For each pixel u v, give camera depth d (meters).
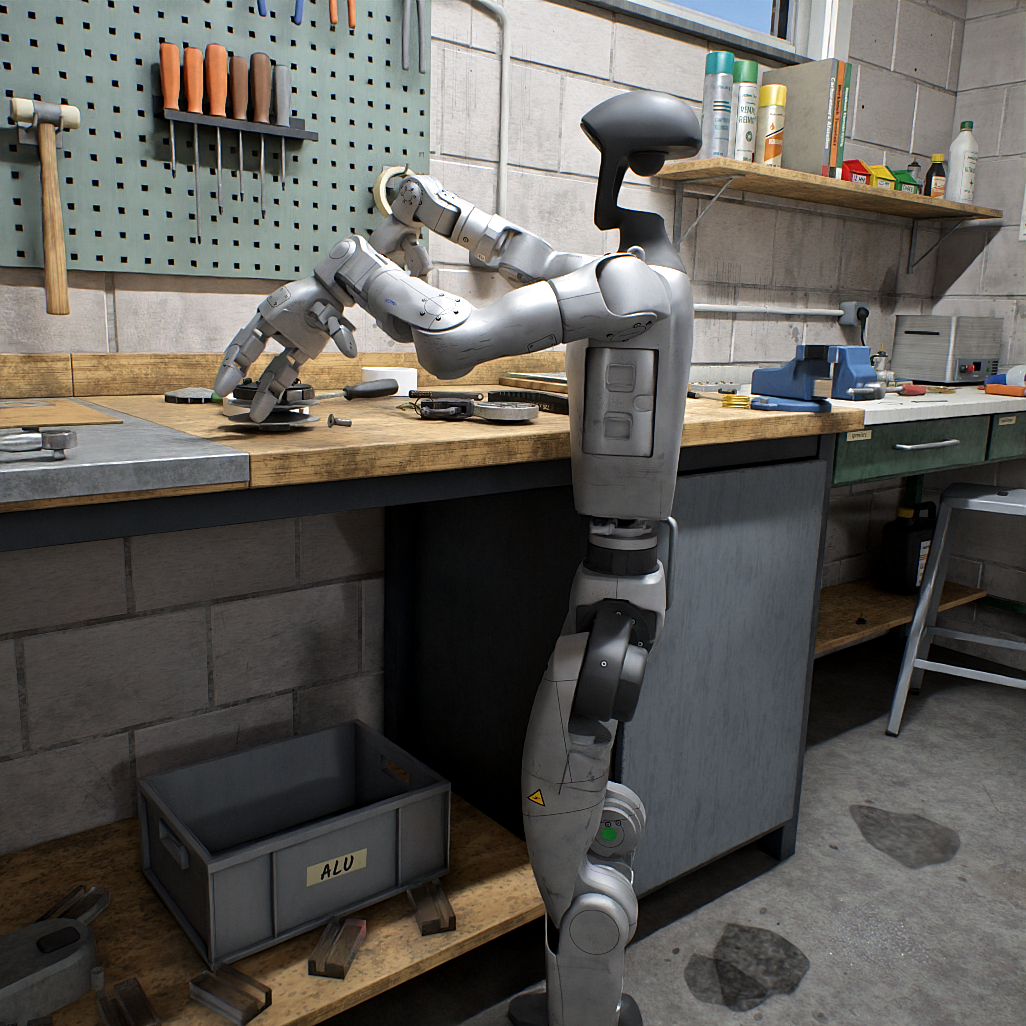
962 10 2.962
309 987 1.299
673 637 1.557
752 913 1.759
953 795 2.223
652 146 1.050
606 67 2.120
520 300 0.954
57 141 1.447
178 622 1.727
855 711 2.687
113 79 1.483
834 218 2.742
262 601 1.824
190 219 1.615
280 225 1.692
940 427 2.175
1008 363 2.987
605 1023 1.155
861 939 1.694
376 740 1.678
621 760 1.534
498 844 1.661
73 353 1.520
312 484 1.126
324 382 1.802
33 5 1.399
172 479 0.963
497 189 2.000
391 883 1.498
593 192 2.160
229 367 1.061
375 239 1.395
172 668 1.735
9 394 1.472
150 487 0.951
